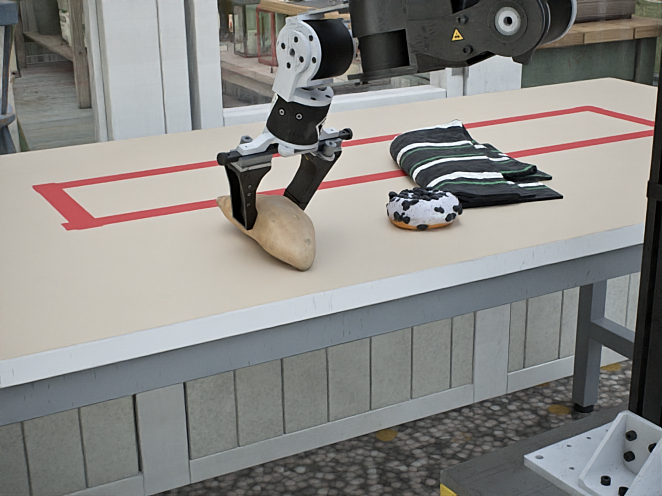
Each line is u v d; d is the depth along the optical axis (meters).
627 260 1.157
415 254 1.052
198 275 1.004
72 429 1.792
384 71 0.916
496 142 1.503
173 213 1.198
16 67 6.304
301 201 1.092
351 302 0.979
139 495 1.891
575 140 1.506
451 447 2.046
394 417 2.126
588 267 1.131
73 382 0.876
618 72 2.351
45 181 1.340
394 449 2.042
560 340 2.296
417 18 0.874
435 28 0.862
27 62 6.732
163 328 0.890
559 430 1.166
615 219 1.150
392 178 1.327
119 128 1.669
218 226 1.149
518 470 1.088
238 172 0.993
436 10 0.862
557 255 1.089
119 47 1.630
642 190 1.257
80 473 1.824
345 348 2.019
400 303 1.020
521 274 1.086
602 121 1.624
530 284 1.097
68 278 1.002
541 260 1.081
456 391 2.186
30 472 1.778
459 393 2.192
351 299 0.977
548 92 1.856
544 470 1.071
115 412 1.822
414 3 0.872
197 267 1.026
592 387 2.152
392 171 1.358
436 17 0.864
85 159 1.446
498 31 0.833
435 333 2.117
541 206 1.201
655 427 1.014
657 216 0.974
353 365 2.041
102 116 1.680
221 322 0.917
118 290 0.970
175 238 1.112
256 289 0.967
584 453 1.099
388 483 1.926
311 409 2.024
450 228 1.129
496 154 1.365
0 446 1.738
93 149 1.502
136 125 1.681
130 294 0.960
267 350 0.961
